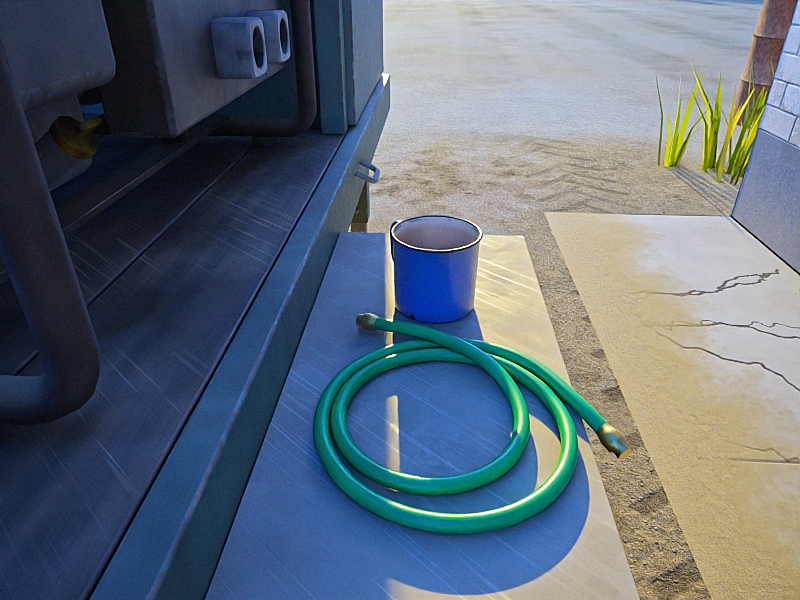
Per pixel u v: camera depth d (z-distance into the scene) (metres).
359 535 0.349
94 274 0.528
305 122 0.875
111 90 0.462
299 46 0.821
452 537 0.347
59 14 0.324
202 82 0.527
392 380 0.480
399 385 0.474
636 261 2.231
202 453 0.332
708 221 2.581
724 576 1.075
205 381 0.392
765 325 1.830
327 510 0.365
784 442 1.379
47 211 0.268
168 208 0.673
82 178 0.771
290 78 0.970
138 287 0.506
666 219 2.603
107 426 0.352
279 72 0.966
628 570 0.328
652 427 1.424
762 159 2.395
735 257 2.259
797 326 1.824
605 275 2.129
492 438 0.420
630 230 2.493
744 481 1.274
